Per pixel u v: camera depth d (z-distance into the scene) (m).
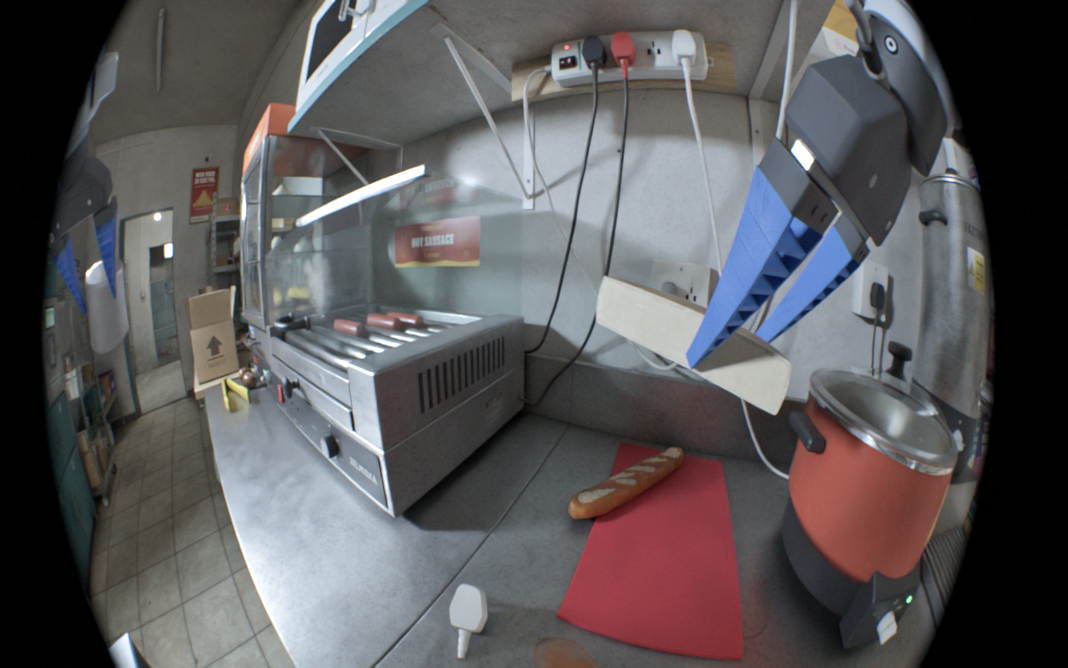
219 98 1.647
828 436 0.181
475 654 0.210
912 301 0.196
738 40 0.240
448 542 0.336
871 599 0.071
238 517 0.275
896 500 0.079
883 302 0.232
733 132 0.391
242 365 0.969
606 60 0.329
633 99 0.472
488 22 0.317
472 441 0.488
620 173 0.367
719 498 0.367
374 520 0.352
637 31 0.304
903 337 0.224
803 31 0.148
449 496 0.415
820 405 0.202
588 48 0.319
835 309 0.335
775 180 0.066
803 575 0.179
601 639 0.220
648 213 0.504
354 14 0.325
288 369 0.465
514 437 0.573
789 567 0.221
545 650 0.215
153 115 0.900
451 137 0.685
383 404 0.318
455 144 0.683
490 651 0.214
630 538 0.331
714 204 0.439
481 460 0.502
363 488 0.368
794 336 0.392
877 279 0.247
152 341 2.695
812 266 0.119
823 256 0.110
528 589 0.280
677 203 0.474
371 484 0.351
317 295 0.368
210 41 0.878
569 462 0.498
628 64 0.314
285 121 0.506
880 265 0.238
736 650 0.163
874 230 0.063
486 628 0.236
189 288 2.178
